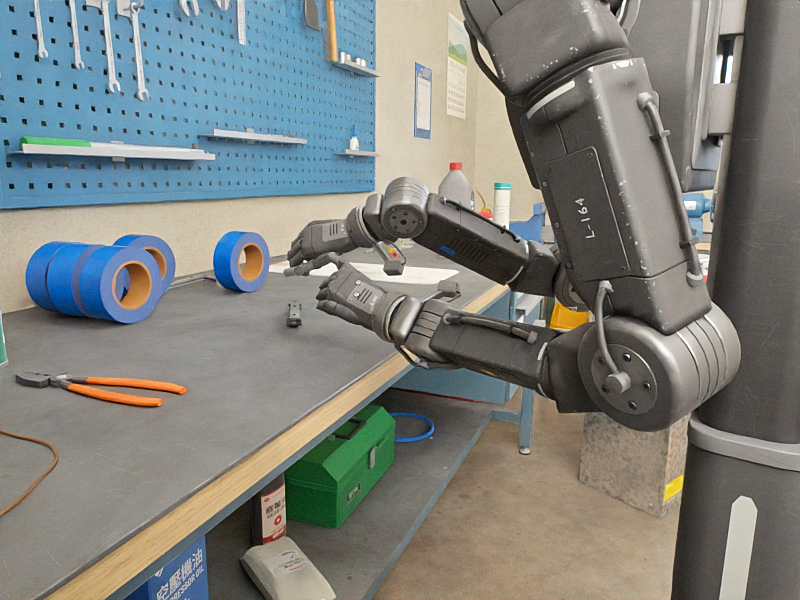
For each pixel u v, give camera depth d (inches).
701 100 20.35
